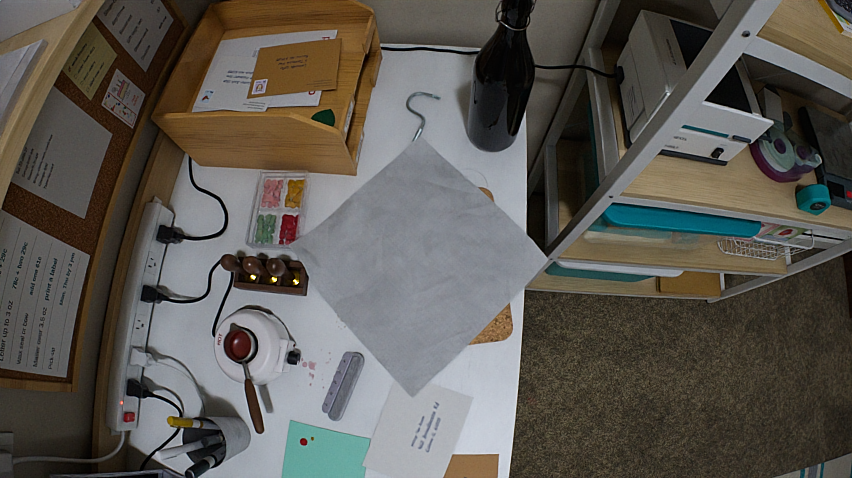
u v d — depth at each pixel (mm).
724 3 245
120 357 495
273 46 613
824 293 1237
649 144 424
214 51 633
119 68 483
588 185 893
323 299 581
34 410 344
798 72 251
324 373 546
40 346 366
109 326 499
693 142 515
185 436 437
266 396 536
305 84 581
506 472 491
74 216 437
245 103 577
